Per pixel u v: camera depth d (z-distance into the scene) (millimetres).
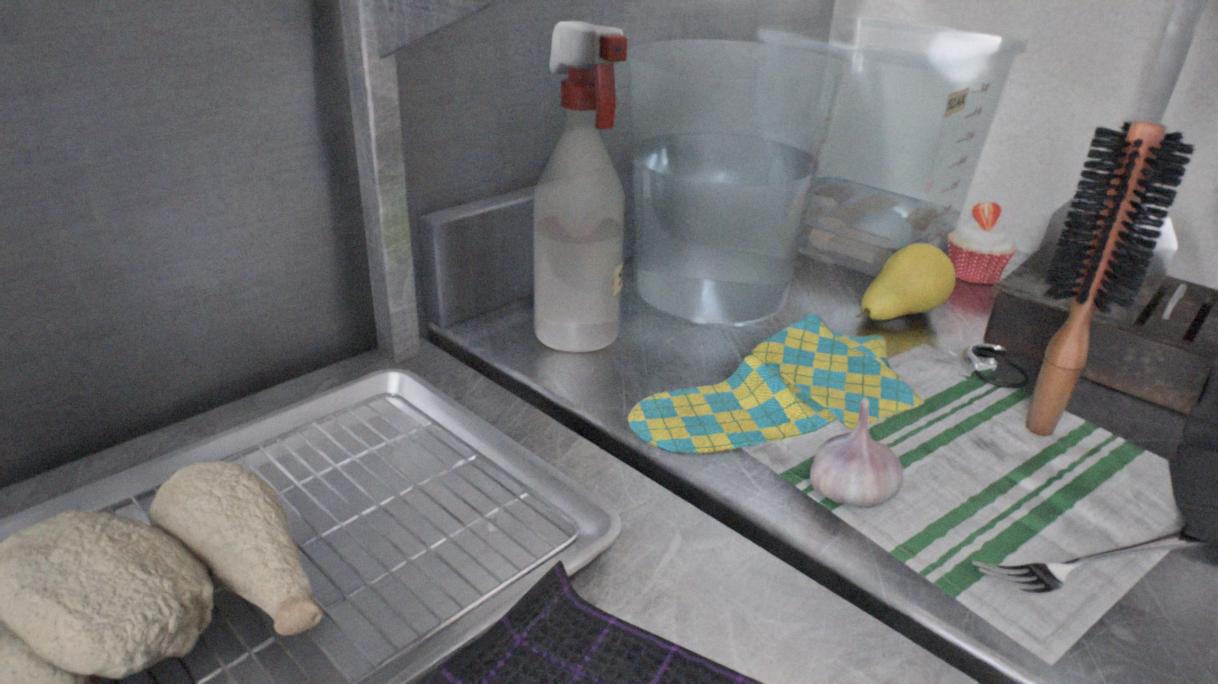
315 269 638
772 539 517
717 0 867
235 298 599
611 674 410
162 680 394
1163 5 799
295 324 643
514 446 534
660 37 824
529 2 692
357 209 645
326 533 468
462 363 674
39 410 529
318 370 655
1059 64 880
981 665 437
